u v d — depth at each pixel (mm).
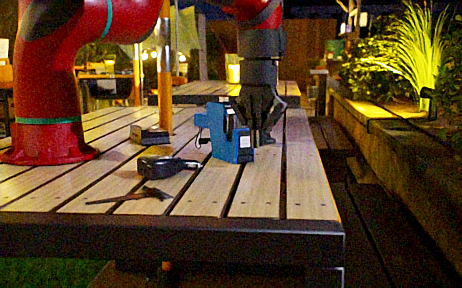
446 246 1462
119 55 13661
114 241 735
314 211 799
